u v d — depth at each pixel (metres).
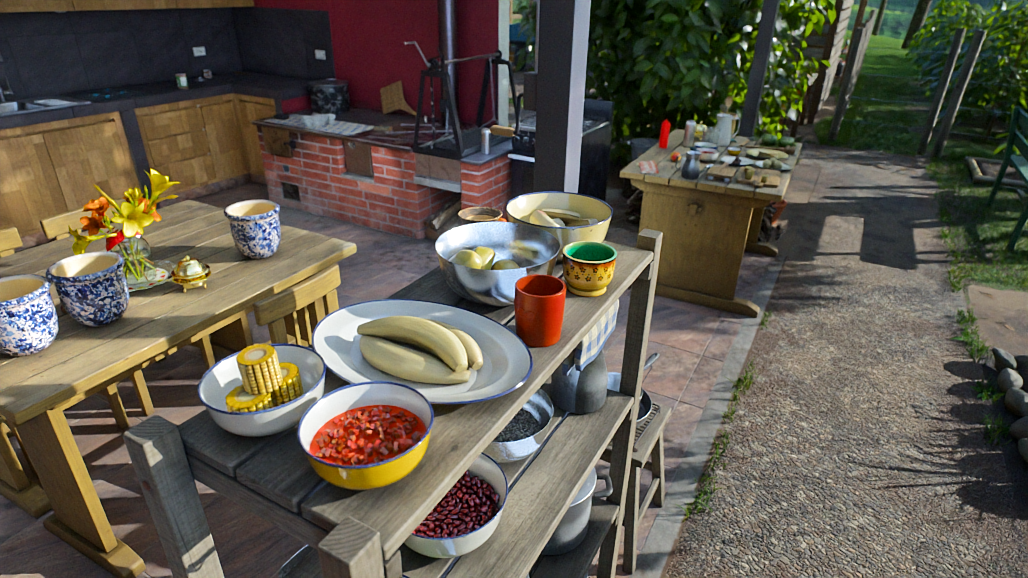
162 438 0.705
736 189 3.254
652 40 4.859
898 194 5.757
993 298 3.828
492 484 1.136
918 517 2.224
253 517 2.165
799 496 2.305
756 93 4.521
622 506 1.668
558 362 0.925
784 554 2.067
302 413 0.731
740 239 3.410
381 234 4.596
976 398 2.884
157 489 0.718
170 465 0.723
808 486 2.352
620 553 2.058
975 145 7.673
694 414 2.734
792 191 5.788
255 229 2.222
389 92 5.159
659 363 3.099
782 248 4.513
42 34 4.469
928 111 9.791
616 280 1.162
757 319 3.530
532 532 1.102
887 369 3.091
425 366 0.833
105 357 1.701
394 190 4.417
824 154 7.099
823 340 3.334
